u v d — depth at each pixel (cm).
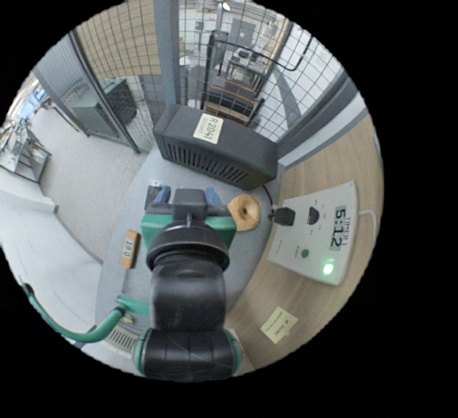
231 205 29.8
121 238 29.9
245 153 21.0
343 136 8.2
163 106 101.0
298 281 11.8
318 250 9.2
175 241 5.9
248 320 14.9
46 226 69.1
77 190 122.0
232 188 34.0
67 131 149.3
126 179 126.9
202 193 9.8
